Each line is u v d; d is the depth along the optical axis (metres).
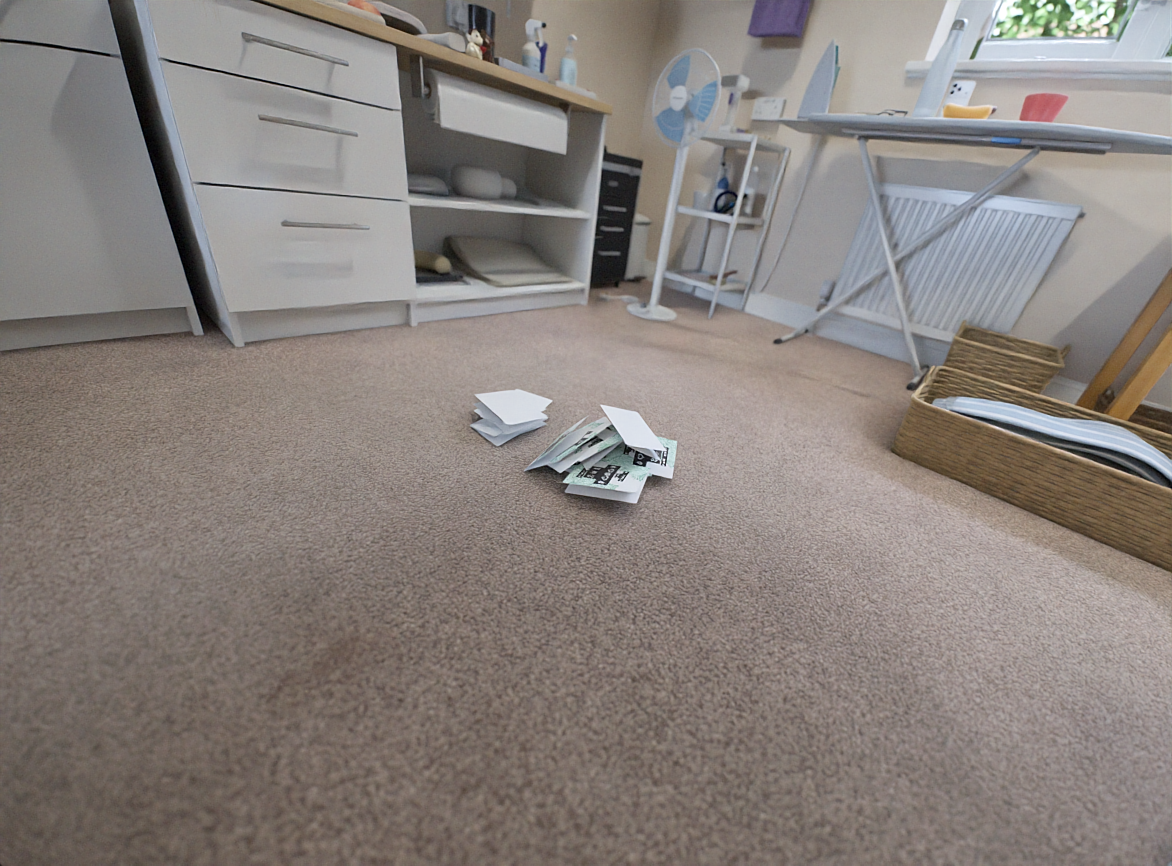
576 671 0.564
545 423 1.087
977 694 0.627
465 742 0.482
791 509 0.932
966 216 1.736
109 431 0.830
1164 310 1.488
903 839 0.468
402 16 1.395
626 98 2.478
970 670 0.659
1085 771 0.557
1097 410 1.560
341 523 0.718
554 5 1.987
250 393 1.010
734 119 2.292
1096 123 1.538
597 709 0.529
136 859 0.371
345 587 0.620
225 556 0.637
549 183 2.053
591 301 2.191
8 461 0.729
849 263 2.030
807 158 2.121
